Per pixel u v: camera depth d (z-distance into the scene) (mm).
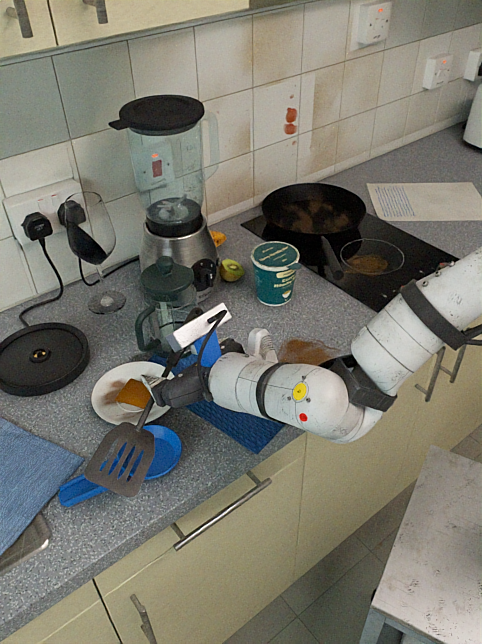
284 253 1112
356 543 1704
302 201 1474
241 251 1315
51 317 1145
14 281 1152
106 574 859
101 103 1072
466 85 1809
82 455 879
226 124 1285
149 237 1079
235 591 1236
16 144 1012
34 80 975
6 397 978
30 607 709
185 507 825
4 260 1114
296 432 928
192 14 753
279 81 1317
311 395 561
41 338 1072
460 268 515
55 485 834
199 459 868
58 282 1219
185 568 1020
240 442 888
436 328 530
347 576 1628
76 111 1050
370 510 1566
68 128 1059
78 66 1009
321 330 1092
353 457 1267
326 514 1352
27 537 773
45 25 647
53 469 857
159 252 1080
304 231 1358
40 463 866
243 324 1112
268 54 1258
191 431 910
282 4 1213
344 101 1491
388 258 1268
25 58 947
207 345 724
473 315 531
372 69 1495
